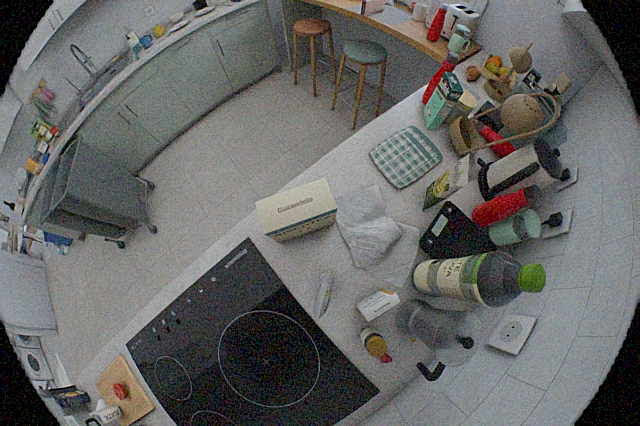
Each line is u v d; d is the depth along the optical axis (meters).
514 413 0.109
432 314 0.294
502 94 0.635
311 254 0.466
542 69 0.540
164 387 0.346
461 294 0.250
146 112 1.266
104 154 1.177
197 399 0.342
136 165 1.527
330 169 0.534
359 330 0.406
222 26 1.163
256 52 1.577
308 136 1.649
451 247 0.431
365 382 0.359
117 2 0.604
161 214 1.482
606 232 0.132
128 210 1.161
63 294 1.212
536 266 0.144
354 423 0.327
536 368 0.140
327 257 0.462
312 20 1.265
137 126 1.284
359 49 1.087
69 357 0.937
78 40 0.559
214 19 1.049
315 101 1.784
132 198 1.234
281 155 1.599
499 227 0.407
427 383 0.314
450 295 0.285
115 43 0.884
